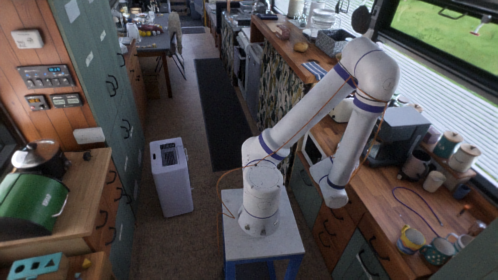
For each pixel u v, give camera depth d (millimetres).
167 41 3489
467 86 1349
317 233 1969
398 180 1463
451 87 1457
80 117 1492
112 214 1590
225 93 3952
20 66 1257
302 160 2103
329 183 1151
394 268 1199
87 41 1499
